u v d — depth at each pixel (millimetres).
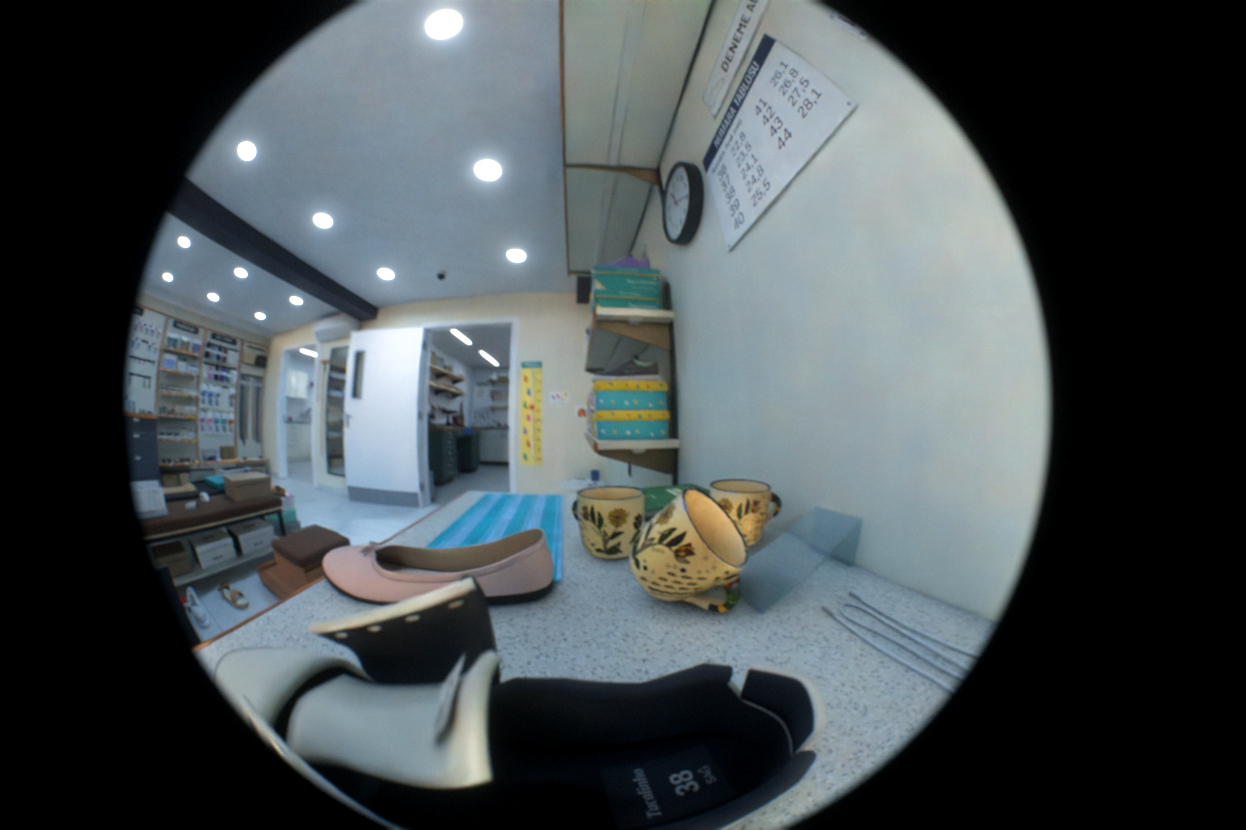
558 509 537
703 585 192
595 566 306
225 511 562
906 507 146
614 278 906
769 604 186
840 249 222
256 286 1467
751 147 320
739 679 110
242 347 2106
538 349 2959
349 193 1061
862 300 207
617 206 1105
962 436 87
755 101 246
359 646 61
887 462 182
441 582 201
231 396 1914
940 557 84
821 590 178
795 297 329
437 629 73
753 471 456
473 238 1912
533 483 2868
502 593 218
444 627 74
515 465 2859
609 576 281
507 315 2970
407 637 69
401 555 246
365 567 185
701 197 562
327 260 1662
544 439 2902
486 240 1963
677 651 153
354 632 56
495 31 357
